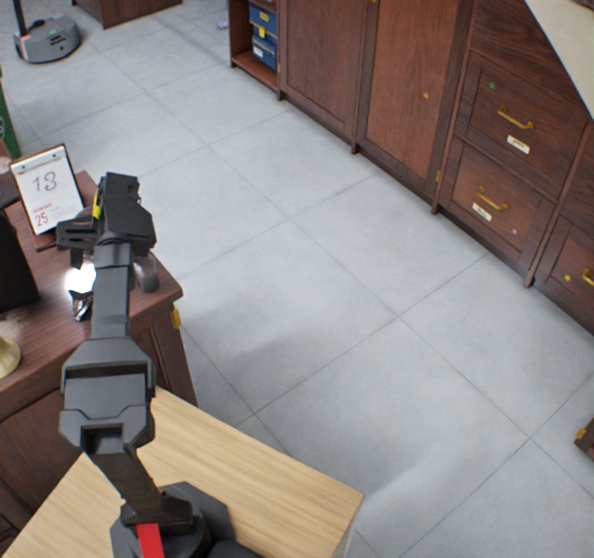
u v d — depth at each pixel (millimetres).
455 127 2069
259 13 2800
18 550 906
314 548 942
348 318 2059
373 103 2367
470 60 1860
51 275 1100
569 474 1686
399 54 2111
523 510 1616
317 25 2393
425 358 1959
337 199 2447
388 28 2086
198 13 3587
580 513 1602
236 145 2669
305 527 965
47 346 996
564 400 1856
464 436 1776
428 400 1857
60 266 1116
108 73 3098
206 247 2259
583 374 1921
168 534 859
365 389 1880
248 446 1060
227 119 2802
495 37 1731
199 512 896
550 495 1644
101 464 615
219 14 3574
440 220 2384
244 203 2420
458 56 1892
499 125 1907
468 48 1840
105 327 668
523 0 1576
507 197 2035
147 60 3184
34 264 1118
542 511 1612
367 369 1928
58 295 1069
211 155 2620
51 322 1029
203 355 1948
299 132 2742
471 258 2254
